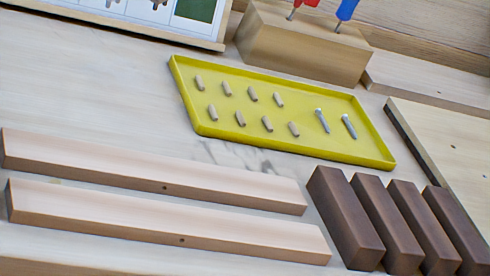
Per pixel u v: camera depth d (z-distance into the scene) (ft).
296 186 3.881
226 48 4.795
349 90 4.979
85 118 3.776
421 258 3.733
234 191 3.670
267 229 3.553
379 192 3.987
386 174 4.402
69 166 3.381
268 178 3.845
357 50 4.868
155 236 3.298
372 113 4.868
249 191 3.712
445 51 5.870
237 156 4.005
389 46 5.733
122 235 3.256
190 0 4.581
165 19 4.548
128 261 3.186
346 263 3.662
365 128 4.670
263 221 3.585
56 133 3.613
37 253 3.035
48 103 3.756
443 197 4.179
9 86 3.740
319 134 4.432
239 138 4.071
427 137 4.707
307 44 4.764
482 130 5.059
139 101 4.046
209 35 4.653
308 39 4.748
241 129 4.180
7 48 3.963
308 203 3.931
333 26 4.957
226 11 4.668
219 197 3.653
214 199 3.652
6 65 3.854
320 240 3.635
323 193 3.890
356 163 4.336
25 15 4.250
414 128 4.730
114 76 4.130
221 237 3.399
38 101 3.738
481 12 5.766
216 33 4.666
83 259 3.103
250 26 4.749
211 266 3.343
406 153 4.658
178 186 3.567
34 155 3.343
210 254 3.396
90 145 3.531
